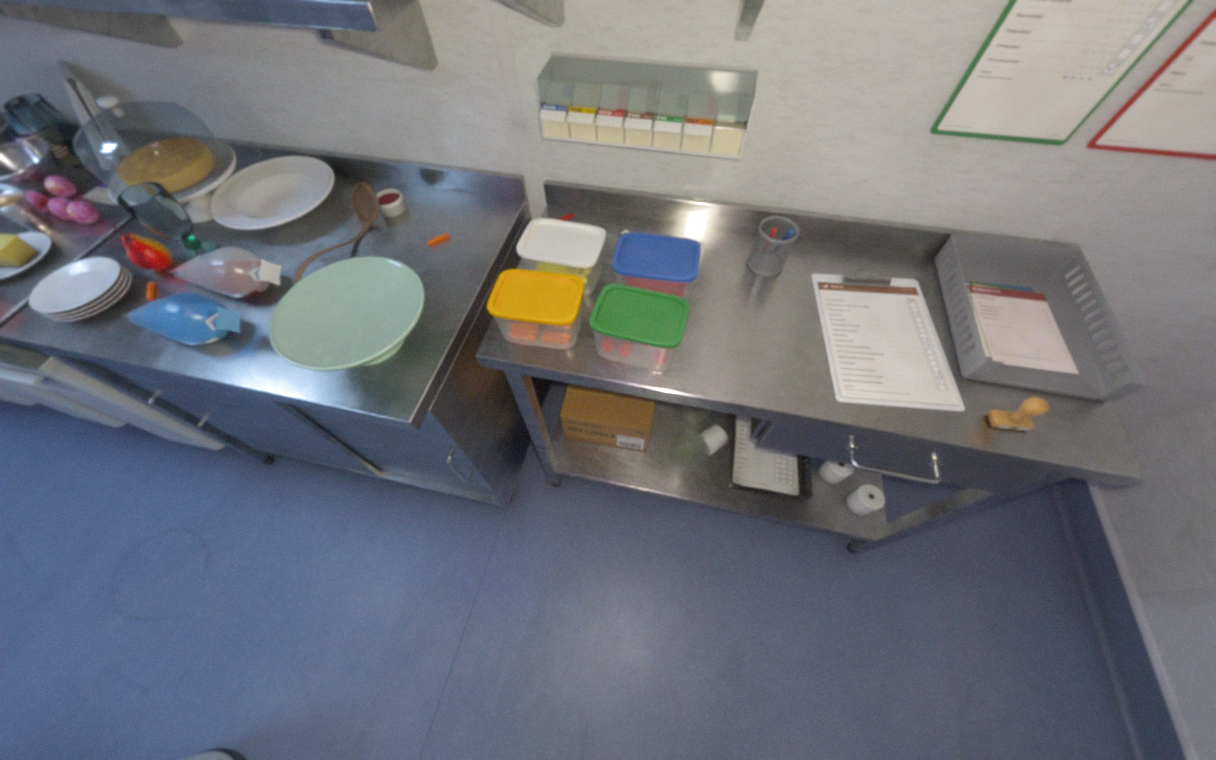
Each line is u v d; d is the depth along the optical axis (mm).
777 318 892
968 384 799
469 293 948
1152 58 657
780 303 913
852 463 849
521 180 1070
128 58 1057
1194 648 1133
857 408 778
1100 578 1386
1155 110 697
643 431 1353
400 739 1257
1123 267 935
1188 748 1103
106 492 1672
